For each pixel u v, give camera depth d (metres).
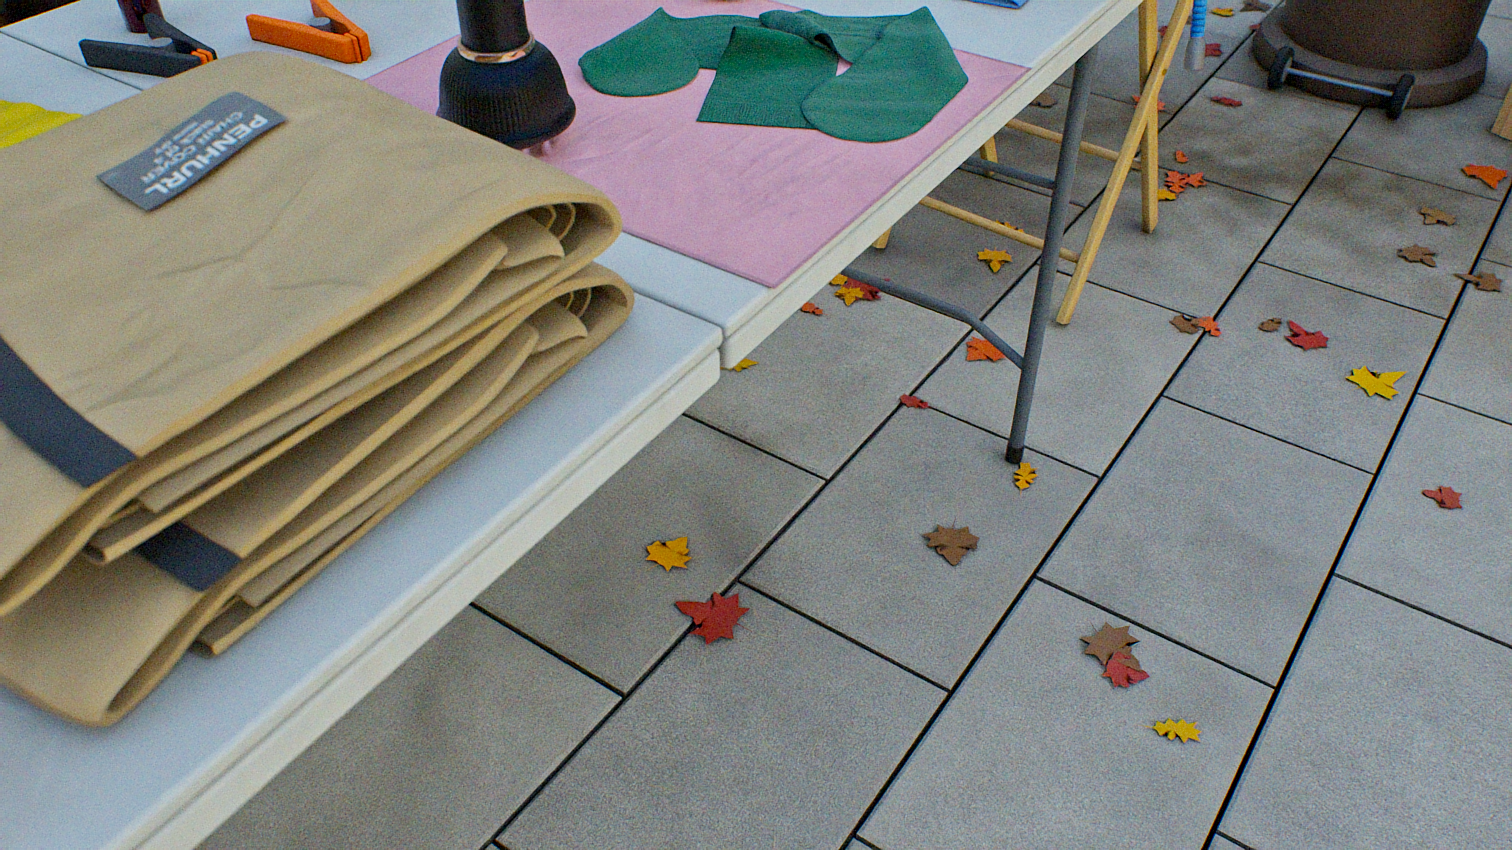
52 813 0.489
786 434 1.783
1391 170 2.360
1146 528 1.637
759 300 0.761
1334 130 2.482
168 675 0.540
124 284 0.573
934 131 0.918
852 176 0.868
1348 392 1.852
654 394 0.695
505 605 1.538
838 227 0.817
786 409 1.826
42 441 0.486
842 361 1.913
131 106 0.691
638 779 1.348
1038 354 1.609
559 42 1.041
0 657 0.522
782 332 1.971
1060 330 1.974
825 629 1.509
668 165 0.881
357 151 0.632
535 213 0.672
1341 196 2.282
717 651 1.482
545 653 1.482
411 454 0.606
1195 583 1.563
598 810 1.320
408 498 0.624
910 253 2.147
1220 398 1.842
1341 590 1.555
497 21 0.826
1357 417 1.809
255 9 1.096
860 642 1.496
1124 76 2.675
